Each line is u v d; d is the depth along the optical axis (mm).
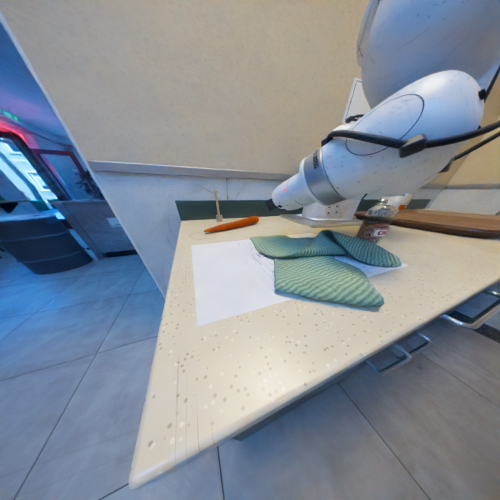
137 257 1929
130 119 309
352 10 335
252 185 481
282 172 492
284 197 181
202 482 439
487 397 632
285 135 432
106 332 900
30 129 3087
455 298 123
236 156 417
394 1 92
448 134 89
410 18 88
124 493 421
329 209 401
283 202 188
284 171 493
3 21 214
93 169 326
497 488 435
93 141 308
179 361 75
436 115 87
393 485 438
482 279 152
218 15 276
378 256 191
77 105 276
